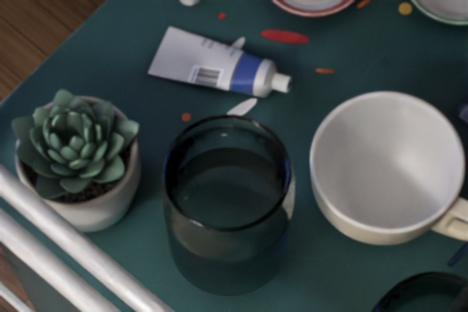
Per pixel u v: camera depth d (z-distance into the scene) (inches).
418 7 35.17
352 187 33.91
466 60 35.29
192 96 35.19
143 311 28.60
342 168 33.90
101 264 28.88
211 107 35.07
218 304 33.31
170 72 35.25
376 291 33.29
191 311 33.27
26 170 32.56
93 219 32.28
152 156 34.67
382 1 35.94
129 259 33.76
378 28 35.68
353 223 31.22
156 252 33.80
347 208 33.69
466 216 31.41
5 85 74.97
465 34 35.54
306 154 34.55
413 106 32.41
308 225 33.92
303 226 33.91
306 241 33.78
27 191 29.55
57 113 31.42
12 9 76.53
